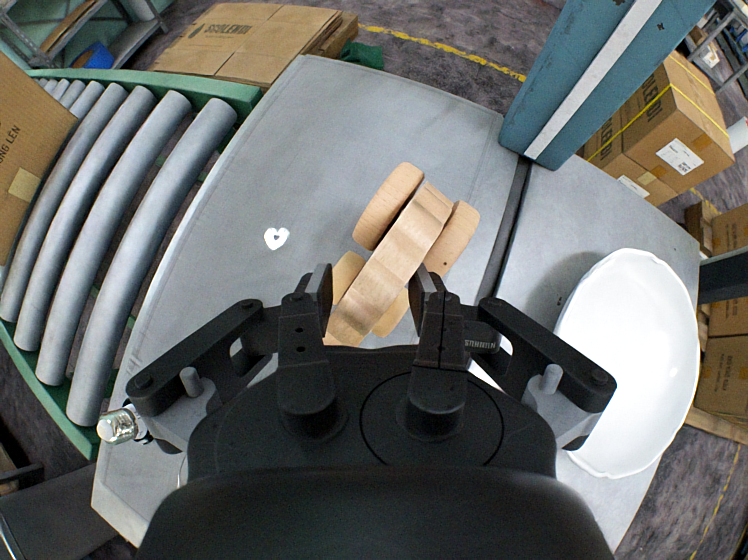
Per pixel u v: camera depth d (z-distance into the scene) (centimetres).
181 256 27.8
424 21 128.2
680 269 27.2
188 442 5.1
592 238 28.0
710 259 29.7
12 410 82.7
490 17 130.9
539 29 130.2
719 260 26.8
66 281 27.6
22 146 25.1
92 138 35.5
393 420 5.8
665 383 22.6
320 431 5.3
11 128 21.7
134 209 105.6
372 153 30.0
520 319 9.3
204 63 97.8
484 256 27.7
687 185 65.7
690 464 76.7
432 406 5.2
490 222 28.4
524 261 27.5
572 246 27.9
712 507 67.1
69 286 27.8
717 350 70.2
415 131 30.6
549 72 18.7
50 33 78.0
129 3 110.7
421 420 5.2
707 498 69.6
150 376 6.2
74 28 75.9
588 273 22.5
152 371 6.6
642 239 28.0
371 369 7.4
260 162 30.0
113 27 117.5
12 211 27.2
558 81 19.0
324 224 28.4
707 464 75.1
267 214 28.7
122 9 113.8
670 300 23.4
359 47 120.3
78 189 31.1
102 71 37.3
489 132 30.7
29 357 27.0
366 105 31.5
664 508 72.8
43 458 78.5
